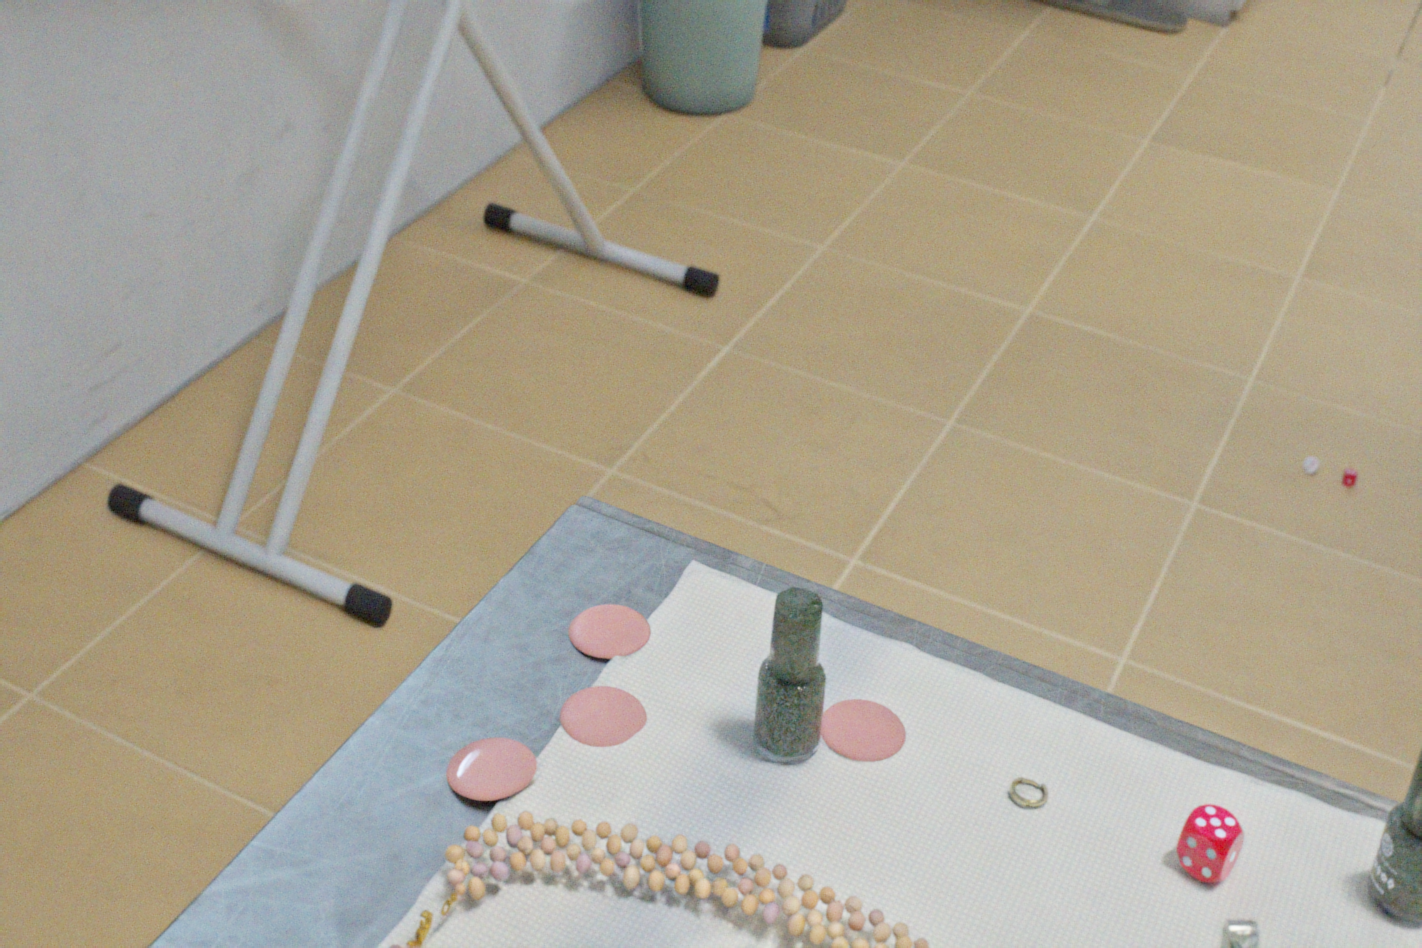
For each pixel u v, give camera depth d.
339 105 2.566
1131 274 2.804
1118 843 0.593
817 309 2.663
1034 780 0.614
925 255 2.815
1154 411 2.493
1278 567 2.224
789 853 0.583
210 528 2.119
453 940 0.546
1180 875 0.582
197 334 2.409
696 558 0.706
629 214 2.869
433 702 0.632
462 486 2.265
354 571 2.119
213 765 1.855
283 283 2.553
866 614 0.687
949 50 3.483
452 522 2.205
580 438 2.363
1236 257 2.870
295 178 2.516
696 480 2.302
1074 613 2.131
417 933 0.540
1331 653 2.097
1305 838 0.599
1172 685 2.037
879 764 0.617
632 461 2.328
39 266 2.112
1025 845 0.591
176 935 0.543
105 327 2.242
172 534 2.156
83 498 2.202
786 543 2.208
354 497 2.234
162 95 2.228
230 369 2.449
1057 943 0.558
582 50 3.169
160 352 2.350
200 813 1.801
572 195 2.591
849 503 2.281
